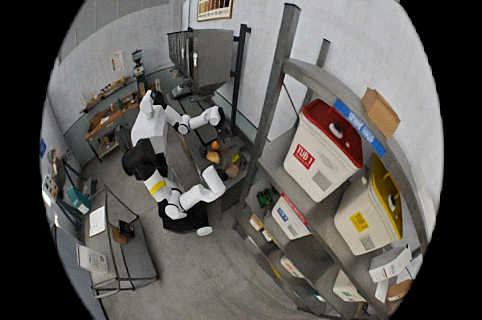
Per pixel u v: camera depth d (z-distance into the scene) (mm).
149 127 490
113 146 1670
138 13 950
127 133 436
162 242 1222
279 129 955
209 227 1358
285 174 534
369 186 251
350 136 359
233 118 1281
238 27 839
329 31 377
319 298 634
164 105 695
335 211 441
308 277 532
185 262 1156
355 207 300
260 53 806
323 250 641
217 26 1027
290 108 803
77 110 761
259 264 1287
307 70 250
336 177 343
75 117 753
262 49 776
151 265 904
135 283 667
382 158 149
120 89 1570
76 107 711
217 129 893
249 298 1000
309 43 504
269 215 791
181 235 1352
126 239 939
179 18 1619
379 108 158
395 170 118
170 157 2052
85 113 997
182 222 1318
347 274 269
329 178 369
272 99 373
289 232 672
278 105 878
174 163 1995
